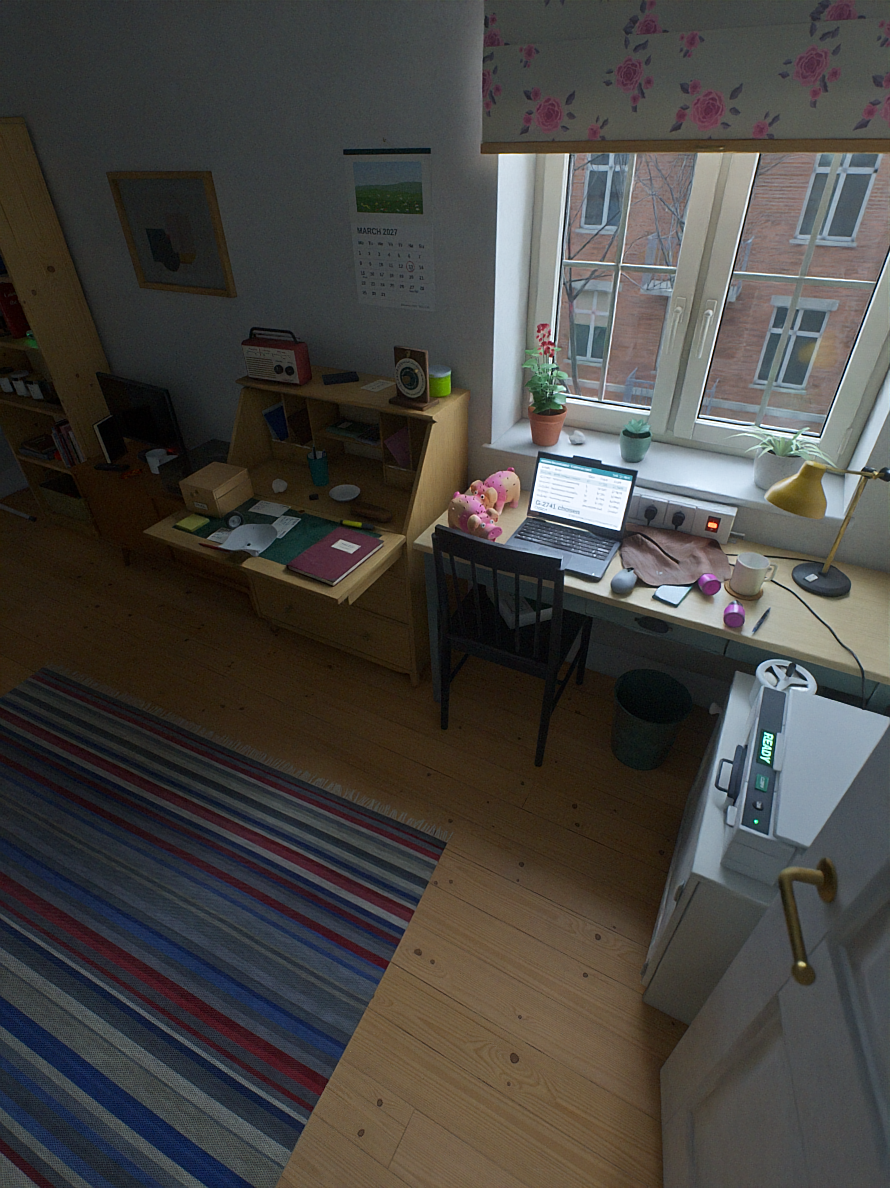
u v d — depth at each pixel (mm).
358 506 2000
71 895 1766
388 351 2116
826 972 707
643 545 1792
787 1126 761
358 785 2051
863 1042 624
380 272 1959
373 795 2019
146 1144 1319
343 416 2331
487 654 1959
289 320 2245
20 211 2367
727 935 1200
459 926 1680
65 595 2941
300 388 2070
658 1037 1462
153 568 3108
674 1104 1248
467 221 1749
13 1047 1467
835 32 1171
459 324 1935
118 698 2392
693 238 1716
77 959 1626
